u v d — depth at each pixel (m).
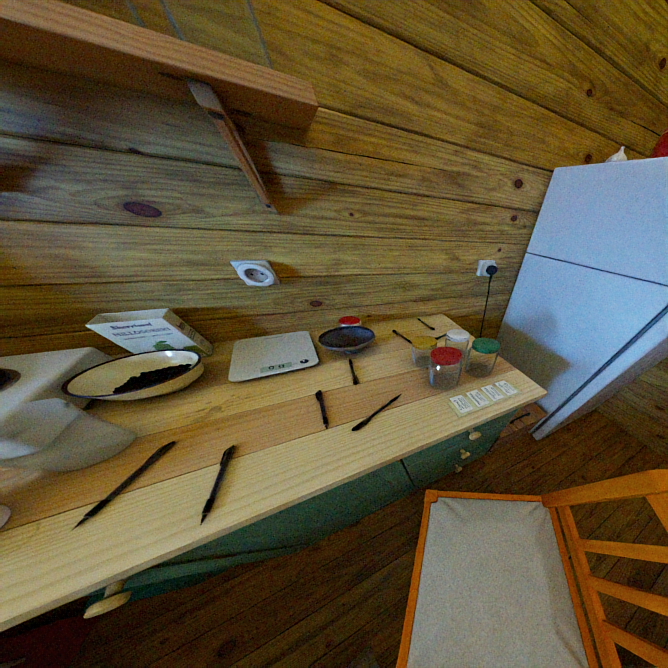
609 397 1.344
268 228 0.459
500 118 0.501
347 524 0.784
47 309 0.403
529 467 1.159
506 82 0.460
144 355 0.436
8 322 0.394
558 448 1.275
